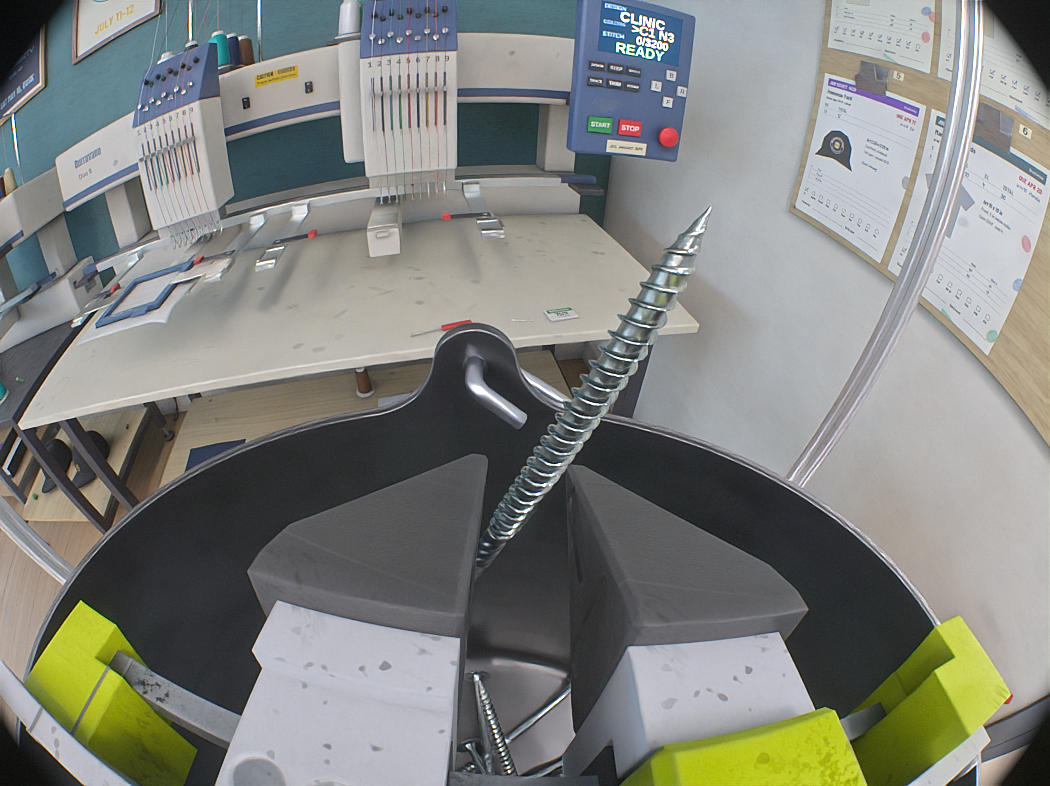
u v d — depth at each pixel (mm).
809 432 693
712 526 155
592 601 62
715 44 652
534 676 265
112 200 702
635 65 516
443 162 653
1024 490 239
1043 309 192
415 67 521
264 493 143
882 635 98
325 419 147
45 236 622
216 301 736
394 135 597
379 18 465
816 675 121
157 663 103
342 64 547
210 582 132
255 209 714
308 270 824
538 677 264
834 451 630
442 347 136
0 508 129
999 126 162
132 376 548
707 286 960
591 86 536
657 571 53
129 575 99
